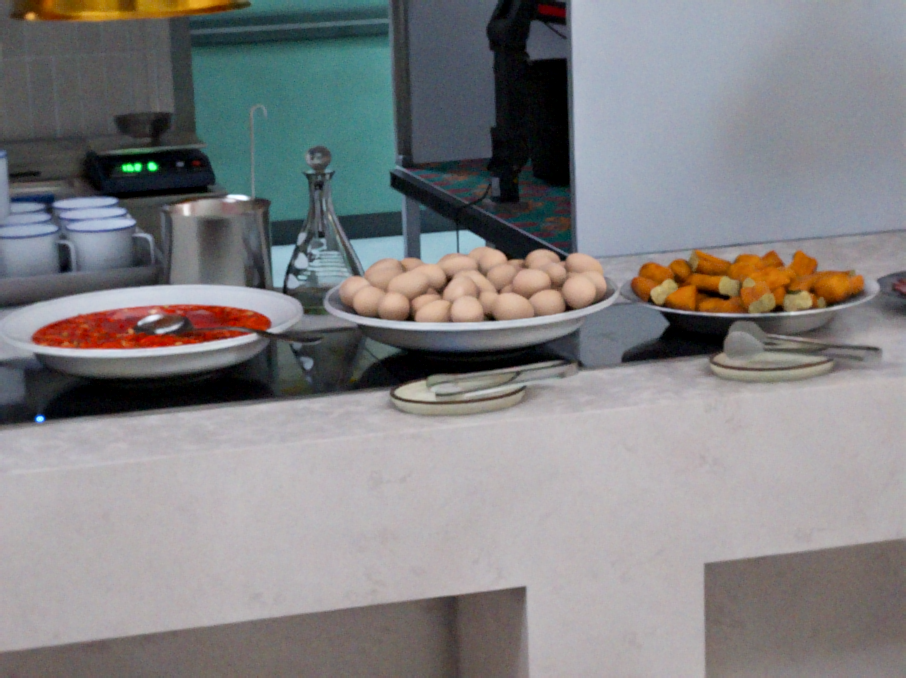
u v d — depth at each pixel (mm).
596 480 2662
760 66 4255
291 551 2578
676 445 2680
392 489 2595
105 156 5149
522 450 2629
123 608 2539
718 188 4284
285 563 2579
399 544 2612
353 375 2864
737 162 4283
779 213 4330
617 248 4251
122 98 5733
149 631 2553
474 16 5528
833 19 4277
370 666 3025
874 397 2738
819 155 4328
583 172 4200
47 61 5664
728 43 4227
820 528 2756
